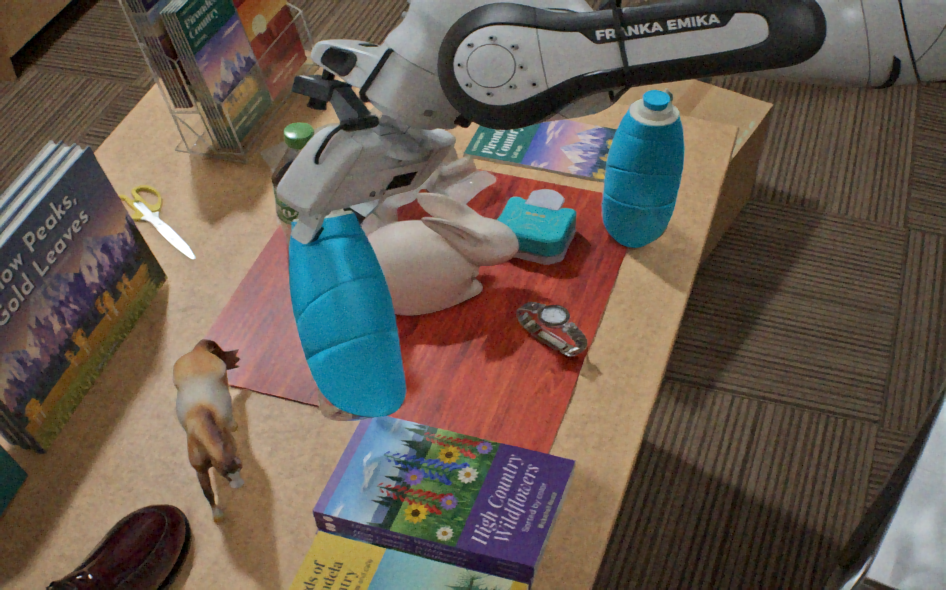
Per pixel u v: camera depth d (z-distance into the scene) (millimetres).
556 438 1195
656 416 2170
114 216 1235
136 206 1422
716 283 2398
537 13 796
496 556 1037
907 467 1537
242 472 1166
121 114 2779
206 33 1374
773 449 2117
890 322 2326
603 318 1305
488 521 1062
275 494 1149
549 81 797
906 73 784
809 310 2348
